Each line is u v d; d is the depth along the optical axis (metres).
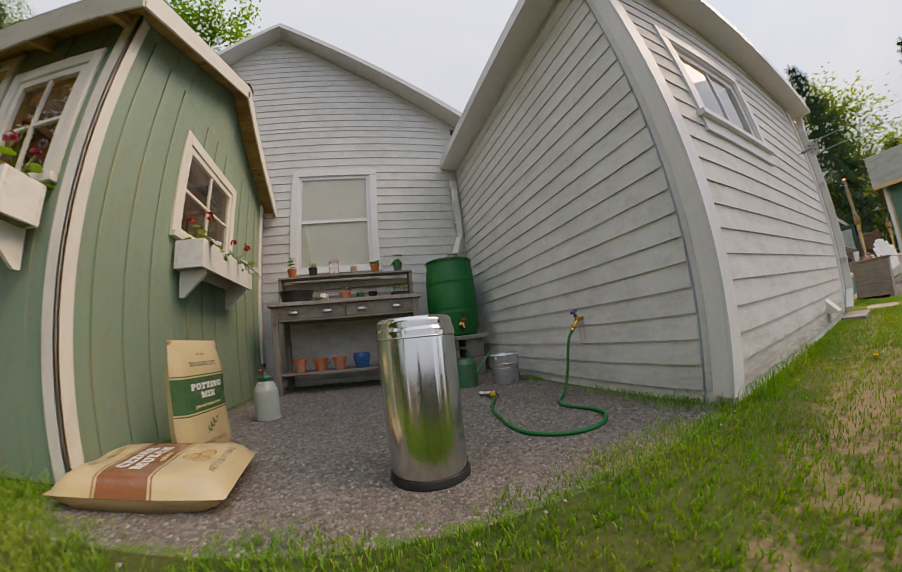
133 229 1.053
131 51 0.813
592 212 1.680
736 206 1.090
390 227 3.693
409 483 0.808
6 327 0.534
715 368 0.969
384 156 3.825
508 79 2.390
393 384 0.861
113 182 0.888
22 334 0.558
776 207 1.302
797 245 1.342
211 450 0.815
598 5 1.241
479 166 3.252
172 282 1.415
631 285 1.440
